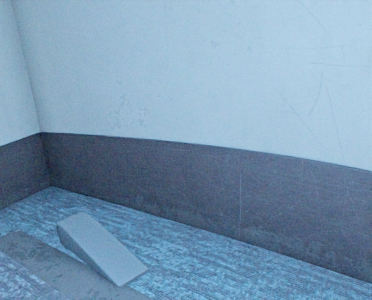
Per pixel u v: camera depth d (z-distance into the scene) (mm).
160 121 311
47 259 334
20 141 490
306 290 189
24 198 520
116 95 347
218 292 227
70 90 410
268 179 227
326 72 152
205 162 279
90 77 369
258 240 254
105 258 296
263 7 172
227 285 230
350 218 167
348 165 160
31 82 474
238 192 258
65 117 443
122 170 386
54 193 512
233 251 265
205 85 249
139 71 306
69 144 456
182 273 262
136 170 365
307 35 153
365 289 157
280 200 222
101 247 308
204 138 273
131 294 255
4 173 488
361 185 152
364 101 133
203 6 214
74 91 404
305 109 178
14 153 489
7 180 494
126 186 391
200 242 295
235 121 238
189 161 296
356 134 147
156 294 249
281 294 197
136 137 349
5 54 444
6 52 444
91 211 422
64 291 279
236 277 234
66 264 318
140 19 274
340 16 124
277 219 230
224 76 229
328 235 188
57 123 464
